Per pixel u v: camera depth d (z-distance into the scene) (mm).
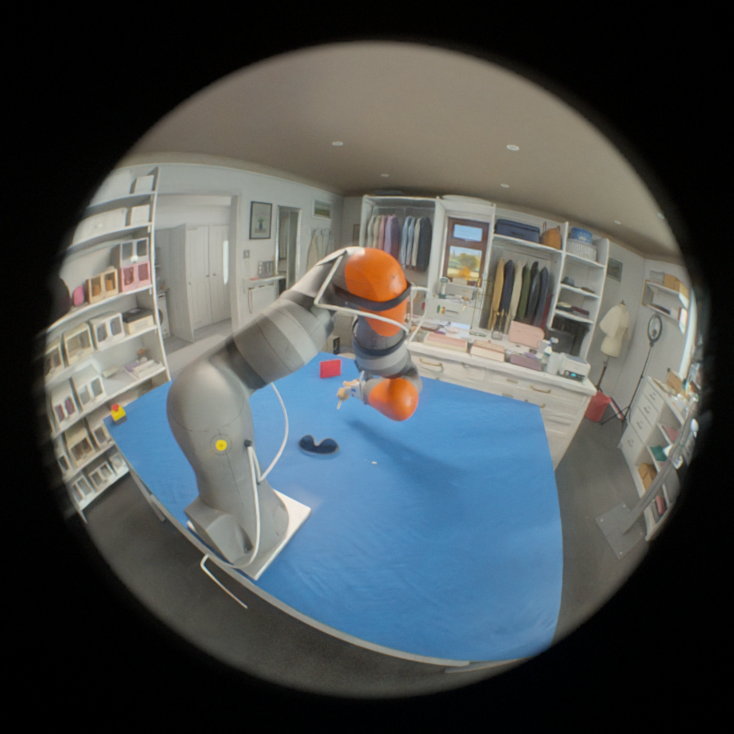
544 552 541
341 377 1441
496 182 2130
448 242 3602
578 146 789
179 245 3213
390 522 675
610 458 1947
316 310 479
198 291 4291
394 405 752
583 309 2736
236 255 2320
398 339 636
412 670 616
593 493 1583
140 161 911
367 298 510
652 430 1479
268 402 1163
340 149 1789
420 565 550
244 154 1666
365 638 363
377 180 2841
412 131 1338
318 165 2249
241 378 489
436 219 2932
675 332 1567
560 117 585
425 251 3425
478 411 1228
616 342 2555
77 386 862
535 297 2811
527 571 496
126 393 1395
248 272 2548
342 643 769
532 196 2218
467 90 687
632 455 1712
